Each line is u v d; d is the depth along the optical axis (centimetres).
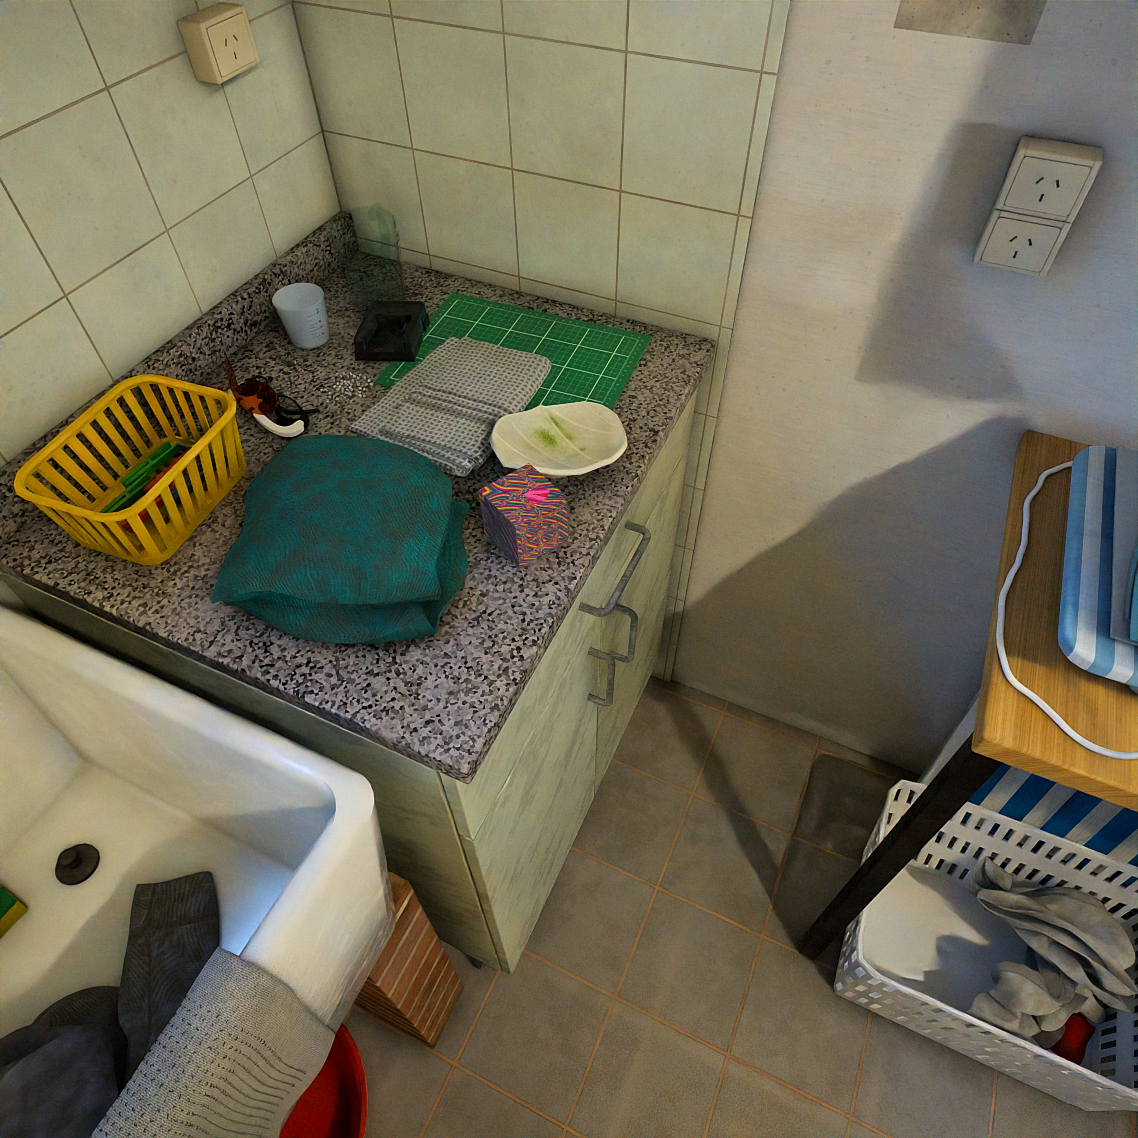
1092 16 67.3
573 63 87.7
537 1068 127.2
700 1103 124.0
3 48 70.0
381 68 98.0
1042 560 82.8
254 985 55.5
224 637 75.2
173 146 88.3
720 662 160.2
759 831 151.5
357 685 71.7
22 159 74.4
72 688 77.6
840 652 141.8
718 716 167.3
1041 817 135.9
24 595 87.0
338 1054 124.1
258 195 101.7
